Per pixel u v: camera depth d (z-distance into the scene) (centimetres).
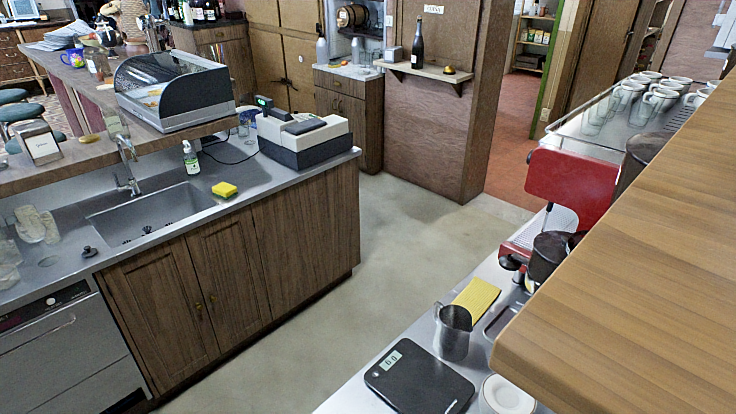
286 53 408.5
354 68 346.8
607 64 425.4
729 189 29.6
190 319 178.2
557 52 388.1
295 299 223.9
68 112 371.5
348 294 247.4
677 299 20.5
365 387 96.6
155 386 176.6
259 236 187.8
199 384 197.4
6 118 295.6
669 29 195.0
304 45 384.0
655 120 111.8
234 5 448.8
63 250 144.6
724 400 16.0
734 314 19.7
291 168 196.4
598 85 432.8
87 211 165.9
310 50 380.7
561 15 373.1
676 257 23.3
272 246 196.3
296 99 427.5
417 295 246.2
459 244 287.6
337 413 91.3
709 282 21.5
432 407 90.4
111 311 155.0
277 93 448.3
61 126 485.0
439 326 100.3
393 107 342.1
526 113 507.9
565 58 383.9
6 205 155.4
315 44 372.5
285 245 202.4
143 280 155.2
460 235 296.5
